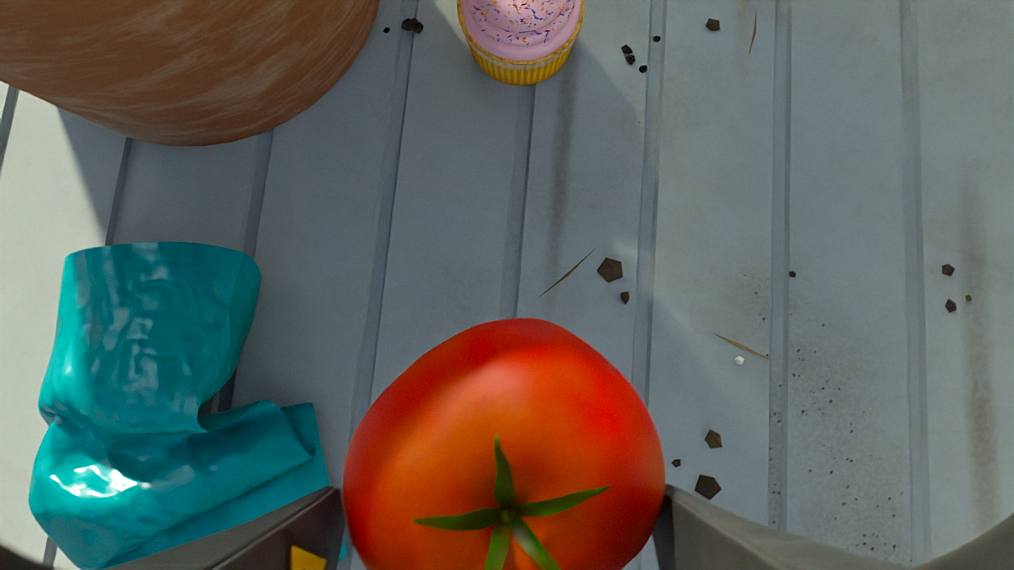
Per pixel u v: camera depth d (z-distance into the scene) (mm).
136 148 384
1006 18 393
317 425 350
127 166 382
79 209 374
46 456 323
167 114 323
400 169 378
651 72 392
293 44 313
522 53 350
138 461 330
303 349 360
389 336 361
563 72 388
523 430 125
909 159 382
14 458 350
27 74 267
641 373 360
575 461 126
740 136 381
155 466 327
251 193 379
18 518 344
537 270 367
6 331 362
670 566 140
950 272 364
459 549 126
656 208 374
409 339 360
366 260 368
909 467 348
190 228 372
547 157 379
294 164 378
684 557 130
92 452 328
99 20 232
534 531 129
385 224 376
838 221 372
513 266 371
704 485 343
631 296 364
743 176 376
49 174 377
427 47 391
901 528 343
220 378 311
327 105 385
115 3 226
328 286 366
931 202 374
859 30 392
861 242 370
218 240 370
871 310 363
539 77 378
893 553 341
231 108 334
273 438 330
